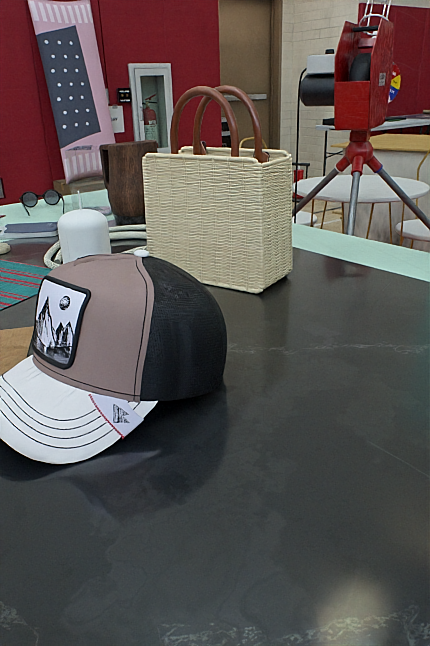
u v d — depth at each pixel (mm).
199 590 331
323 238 1065
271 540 365
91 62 4179
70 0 4131
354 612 314
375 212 3292
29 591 334
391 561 346
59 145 4200
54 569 348
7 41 3971
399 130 6872
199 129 834
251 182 729
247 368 586
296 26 6665
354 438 466
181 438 474
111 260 493
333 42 6282
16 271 923
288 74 6897
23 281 874
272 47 6748
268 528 375
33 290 833
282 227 804
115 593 330
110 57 4447
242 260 783
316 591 327
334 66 1730
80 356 461
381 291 787
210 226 793
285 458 444
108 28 4363
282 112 7037
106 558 355
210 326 494
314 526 375
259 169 713
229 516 386
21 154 4282
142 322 455
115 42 4432
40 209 1408
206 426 489
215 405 521
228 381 562
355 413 501
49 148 4395
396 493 403
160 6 4555
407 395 527
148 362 464
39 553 361
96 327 452
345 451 450
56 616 317
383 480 416
